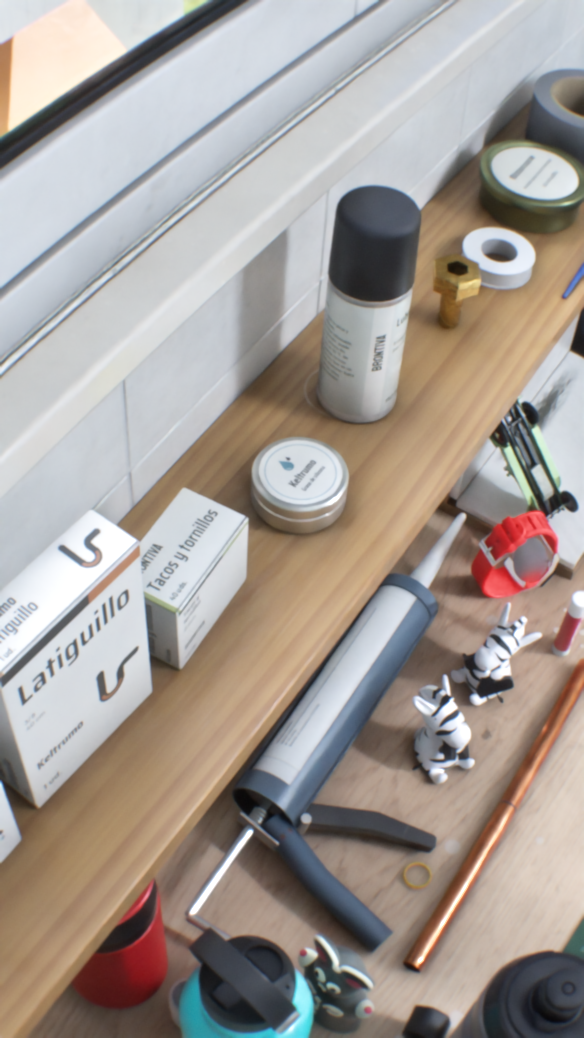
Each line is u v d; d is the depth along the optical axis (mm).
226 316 706
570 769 942
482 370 799
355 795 922
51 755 575
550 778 936
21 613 513
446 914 849
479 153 953
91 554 534
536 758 931
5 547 609
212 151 608
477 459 1073
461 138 908
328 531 712
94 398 545
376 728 959
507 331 823
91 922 559
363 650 943
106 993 766
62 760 589
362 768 937
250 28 584
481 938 852
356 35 681
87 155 522
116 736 623
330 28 656
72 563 530
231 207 609
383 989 825
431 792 926
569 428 1140
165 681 645
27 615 513
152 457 710
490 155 902
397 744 951
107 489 679
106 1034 794
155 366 660
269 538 706
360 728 924
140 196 571
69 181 520
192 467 736
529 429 1025
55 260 536
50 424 522
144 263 580
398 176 834
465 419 771
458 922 860
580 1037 586
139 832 591
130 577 549
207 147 602
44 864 577
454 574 1055
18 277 525
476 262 793
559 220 886
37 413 517
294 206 629
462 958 842
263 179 625
